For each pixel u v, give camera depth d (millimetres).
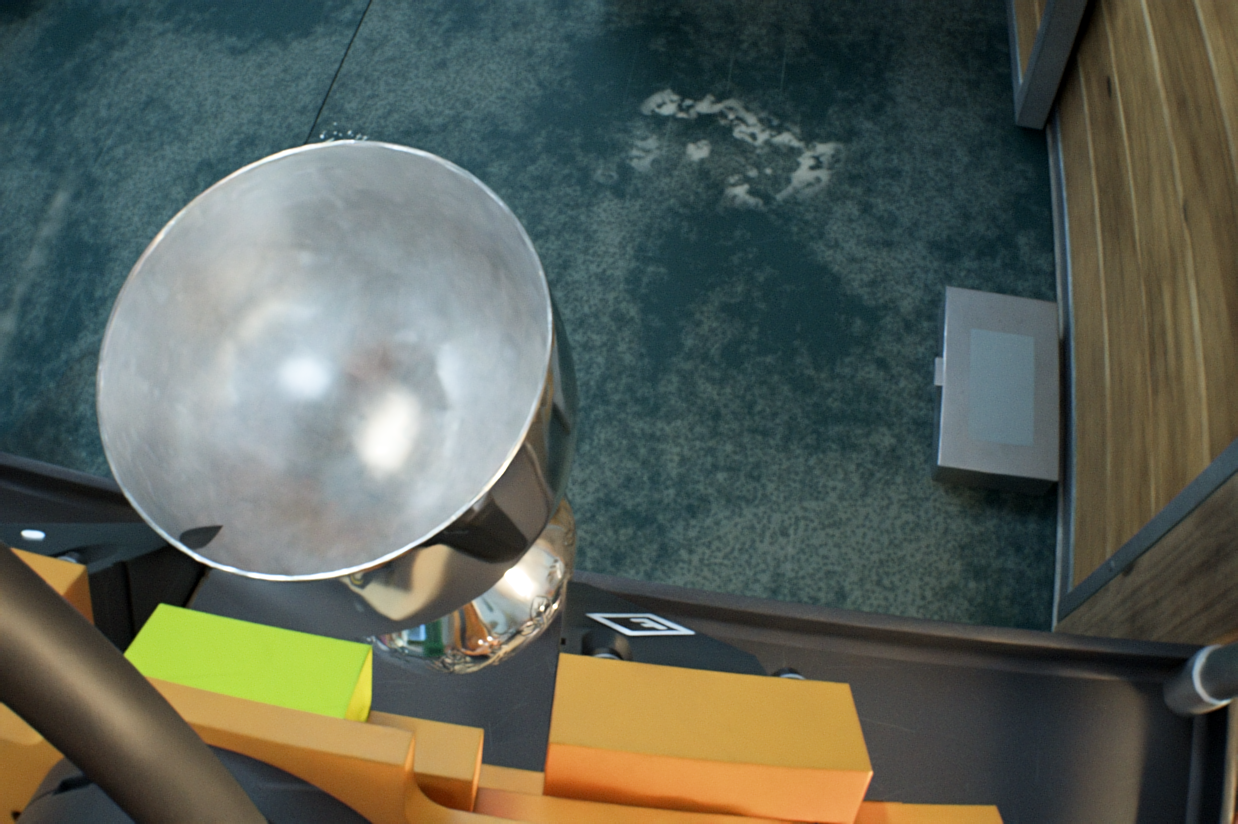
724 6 1708
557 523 276
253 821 58
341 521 225
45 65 1835
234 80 1736
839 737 133
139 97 1749
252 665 112
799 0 1703
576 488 1342
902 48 1638
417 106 1658
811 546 1281
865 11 1683
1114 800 351
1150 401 1009
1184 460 885
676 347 1420
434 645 262
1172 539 859
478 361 231
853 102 1591
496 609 262
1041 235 1456
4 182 1697
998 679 379
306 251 219
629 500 1329
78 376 1486
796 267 1462
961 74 1606
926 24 1661
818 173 1533
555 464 181
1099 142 1279
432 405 236
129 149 1690
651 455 1354
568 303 1465
